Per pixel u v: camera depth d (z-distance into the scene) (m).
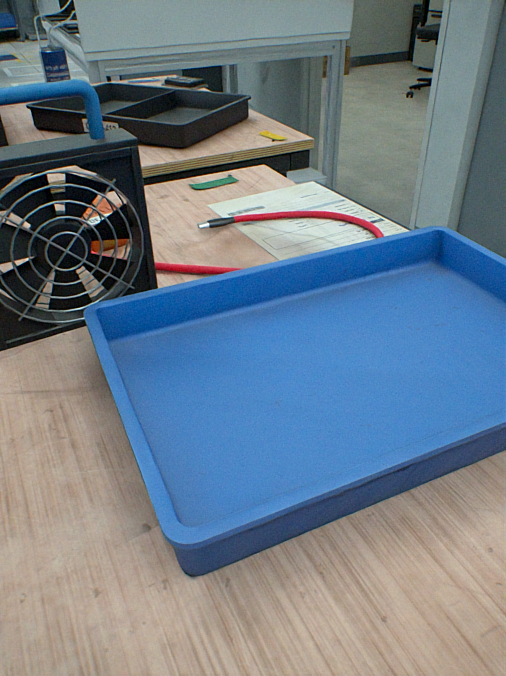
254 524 0.234
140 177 0.383
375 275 0.465
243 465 0.298
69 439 0.322
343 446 0.308
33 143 0.363
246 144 0.806
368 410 0.332
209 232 0.556
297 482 0.288
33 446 0.318
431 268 0.476
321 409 0.333
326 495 0.246
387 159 3.280
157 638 0.228
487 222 1.980
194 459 0.303
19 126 0.919
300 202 0.614
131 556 0.259
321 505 0.257
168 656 0.222
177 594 0.243
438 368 0.363
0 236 0.366
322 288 0.449
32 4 8.488
